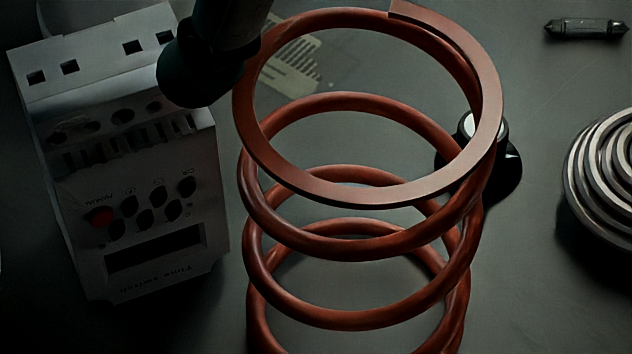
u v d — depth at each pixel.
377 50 0.555
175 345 0.481
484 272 0.496
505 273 0.496
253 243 0.444
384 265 0.498
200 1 0.366
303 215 0.511
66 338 0.483
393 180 0.475
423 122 0.442
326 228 0.498
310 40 0.559
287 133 0.532
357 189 0.368
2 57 0.556
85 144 0.427
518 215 0.510
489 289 0.492
